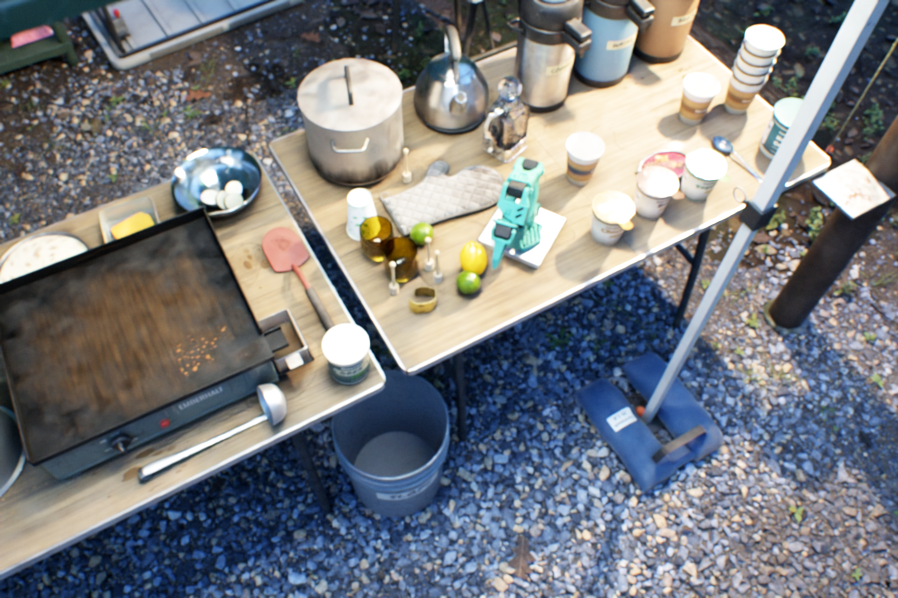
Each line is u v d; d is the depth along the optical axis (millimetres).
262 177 1923
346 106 1748
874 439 2320
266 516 2187
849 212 1892
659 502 2211
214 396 1504
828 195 1924
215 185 1903
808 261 2288
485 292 1729
